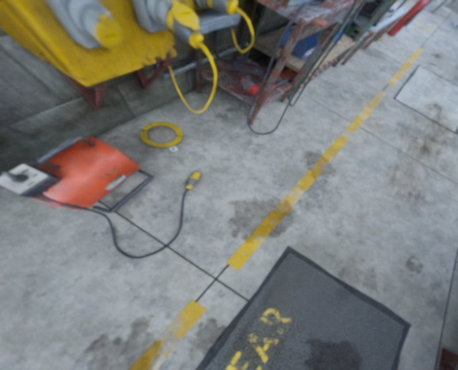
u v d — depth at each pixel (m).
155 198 0.755
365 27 1.202
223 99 1.083
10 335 0.512
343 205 0.936
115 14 0.354
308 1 0.480
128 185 0.755
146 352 0.553
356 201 0.964
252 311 0.655
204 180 0.835
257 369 0.590
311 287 0.732
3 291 0.546
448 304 0.824
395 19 1.546
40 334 0.525
